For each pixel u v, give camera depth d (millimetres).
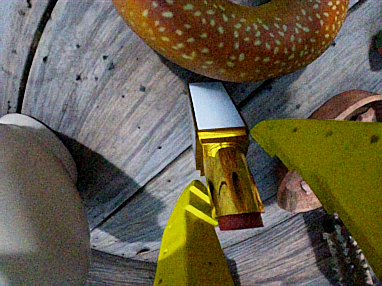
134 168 138
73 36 68
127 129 113
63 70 80
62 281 55
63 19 60
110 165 134
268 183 169
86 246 86
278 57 53
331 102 98
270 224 255
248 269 252
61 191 79
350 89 98
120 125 110
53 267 53
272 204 203
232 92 101
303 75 93
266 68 58
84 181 146
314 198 178
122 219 200
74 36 69
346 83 94
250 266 252
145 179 148
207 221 59
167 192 164
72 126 106
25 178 58
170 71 90
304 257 193
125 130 113
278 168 144
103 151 124
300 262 194
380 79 87
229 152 58
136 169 139
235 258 283
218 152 60
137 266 343
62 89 88
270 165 150
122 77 89
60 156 108
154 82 93
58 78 82
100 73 86
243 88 99
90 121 106
